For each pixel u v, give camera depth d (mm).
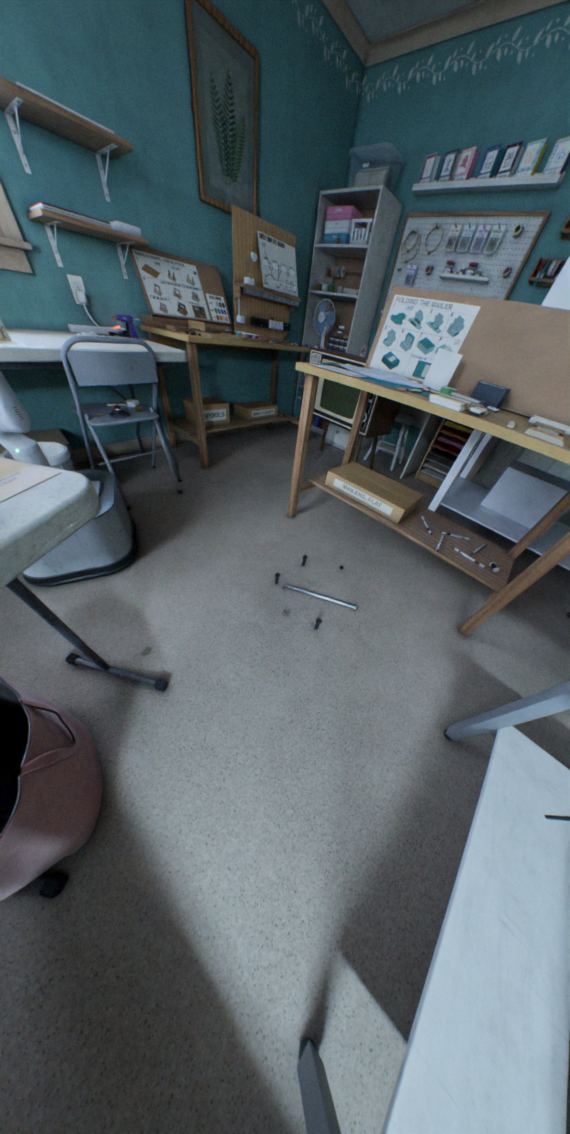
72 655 818
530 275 1456
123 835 579
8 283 1106
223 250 1600
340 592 1237
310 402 1118
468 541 1333
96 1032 402
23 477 322
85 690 783
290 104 1381
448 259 1707
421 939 528
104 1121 353
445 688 968
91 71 932
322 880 576
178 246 1440
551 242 1401
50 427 1527
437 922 549
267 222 1532
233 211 1388
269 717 817
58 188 1047
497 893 443
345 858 608
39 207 964
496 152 1329
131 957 462
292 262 1764
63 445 1250
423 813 691
